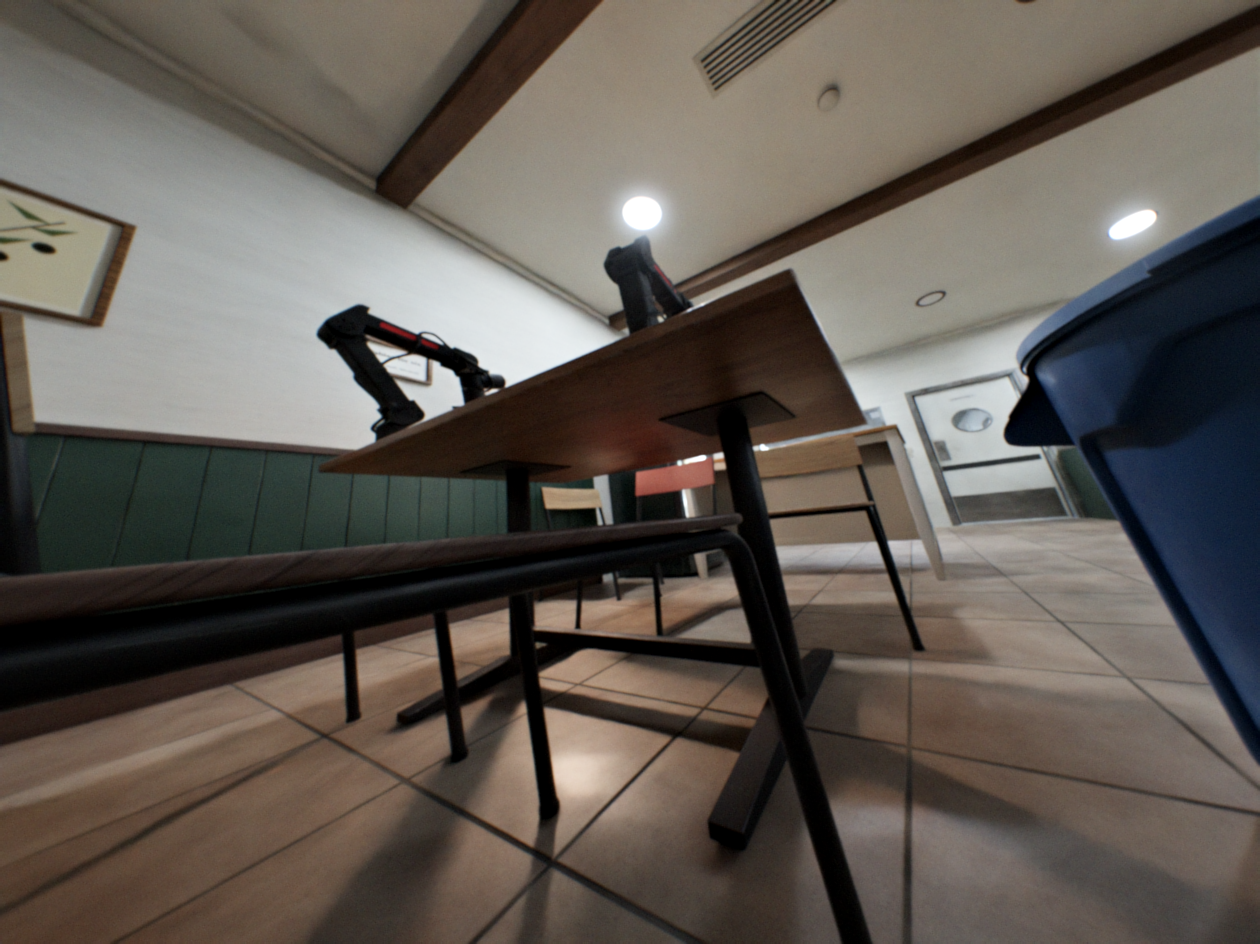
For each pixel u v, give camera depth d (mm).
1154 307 345
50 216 1053
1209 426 336
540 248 2401
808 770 260
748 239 2503
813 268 2873
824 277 3000
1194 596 400
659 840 401
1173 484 377
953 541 2688
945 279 3194
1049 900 306
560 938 314
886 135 1884
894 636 933
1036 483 3705
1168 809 378
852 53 1527
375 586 114
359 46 1359
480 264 2298
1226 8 1500
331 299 1576
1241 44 1547
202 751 696
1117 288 359
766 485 2281
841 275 2995
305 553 99
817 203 2263
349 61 1397
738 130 1788
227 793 560
